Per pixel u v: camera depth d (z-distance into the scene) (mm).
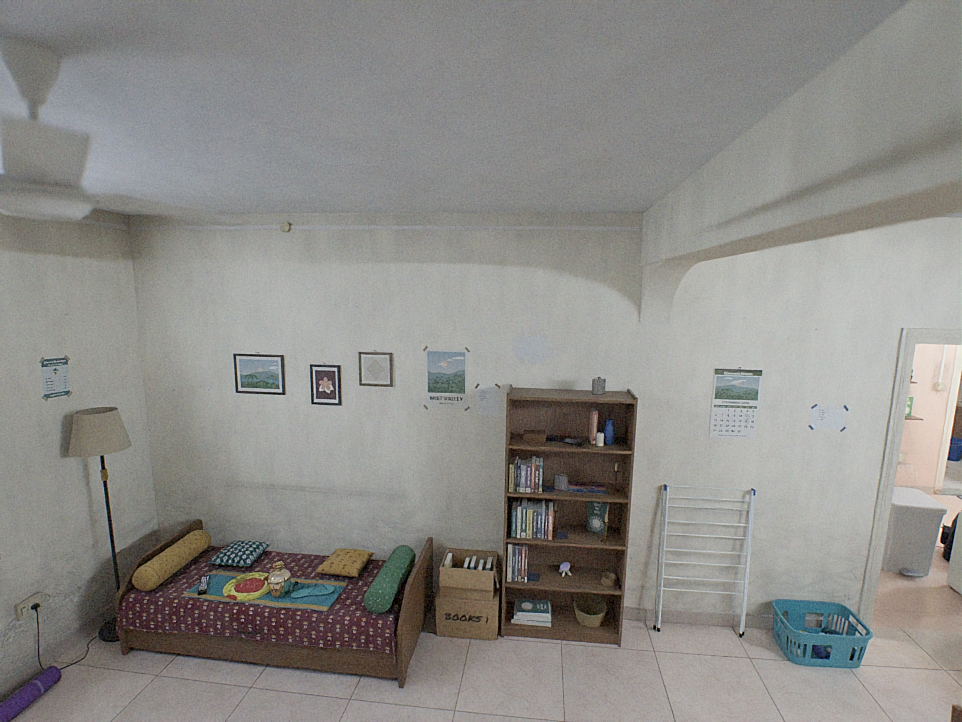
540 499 3397
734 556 3336
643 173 2050
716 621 3410
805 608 3305
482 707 2712
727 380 3160
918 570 4038
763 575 3335
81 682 2787
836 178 1001
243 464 3615
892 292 2980
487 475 3431
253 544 3422
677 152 1733
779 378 3128
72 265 3009
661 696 2802
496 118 1430
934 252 2920
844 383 3091
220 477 3652
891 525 4033
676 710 2704
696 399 3203
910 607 3616
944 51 720
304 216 3288
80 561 3118
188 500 3712
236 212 3288
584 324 3205
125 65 1094
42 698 2660
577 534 3254
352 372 3419
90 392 3167
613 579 3208
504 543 3173
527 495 3111
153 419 3638
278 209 3147
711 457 3250
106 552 3315
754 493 3211
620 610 3170
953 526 4257
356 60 1073
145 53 1038
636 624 3428
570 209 2985
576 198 2632
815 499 3221
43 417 2857
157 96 1278
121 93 1256
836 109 1004
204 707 2656
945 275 2933
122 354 3409
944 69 720
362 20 910
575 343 3230
